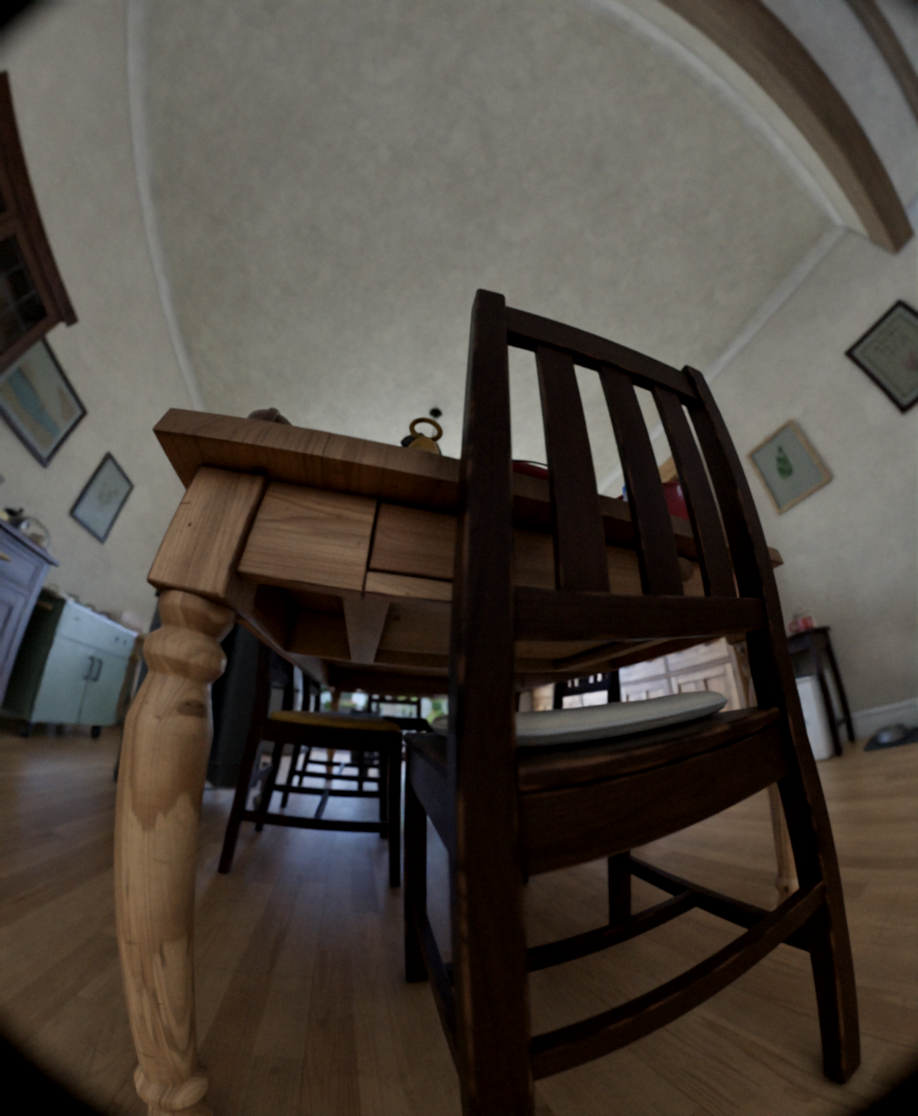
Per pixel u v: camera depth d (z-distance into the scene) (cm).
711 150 101.2
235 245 147.9
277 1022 14.4
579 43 65.8
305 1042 12.6
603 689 109.4
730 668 157.5
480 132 111.4
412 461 33.1
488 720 19.7
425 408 290.3
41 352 79.6
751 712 27.2
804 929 13.1
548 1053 6.7
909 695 81.6
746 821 70.2
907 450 97.6
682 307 196.5
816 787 20.6
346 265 175.8
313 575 28.9
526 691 394.4
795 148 77.2
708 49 48.0
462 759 18.1
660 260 169.2
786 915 12.4
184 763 17.7
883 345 103.2
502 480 27.2
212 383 240.3
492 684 21.0
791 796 21.6
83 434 126.4
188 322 186.2
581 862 16.6
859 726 100.8
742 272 163.1
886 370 104.2
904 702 82.6
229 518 27.4
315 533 30.9
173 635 21.2
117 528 174.0
